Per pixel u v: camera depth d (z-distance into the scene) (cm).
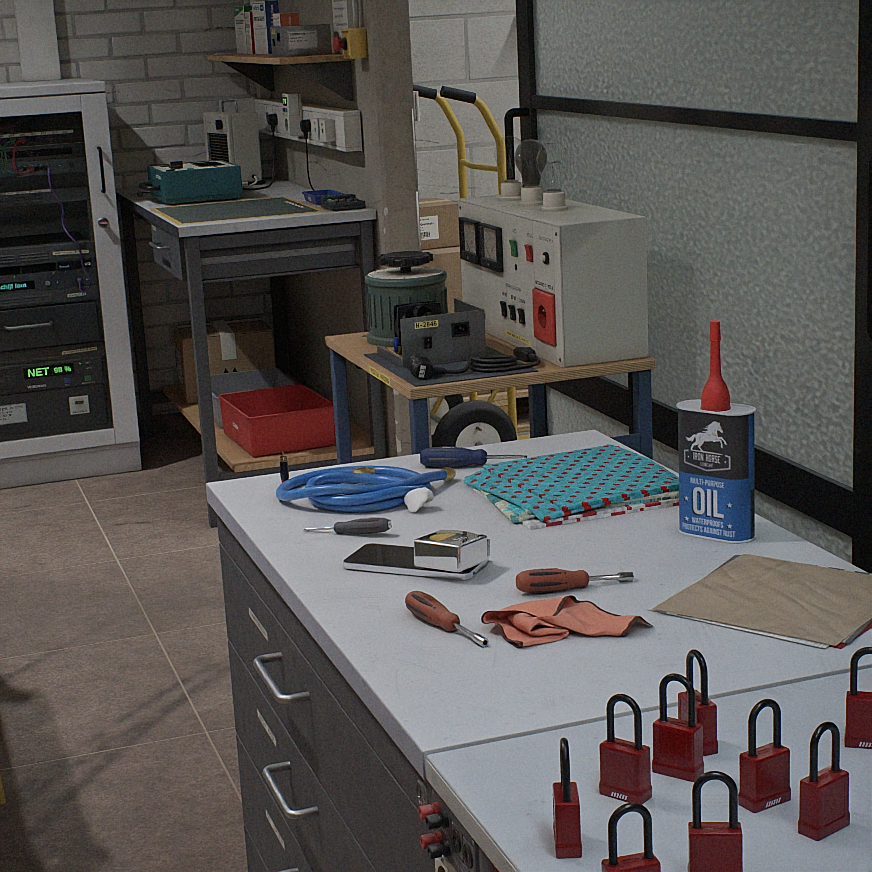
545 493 222.6
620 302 273.6
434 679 168.9
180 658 373.1
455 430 485.2
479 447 256.6
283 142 554.9
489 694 164.5
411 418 266.4
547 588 190.9
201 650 377.2
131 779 314.6
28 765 322.8
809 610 181.1
